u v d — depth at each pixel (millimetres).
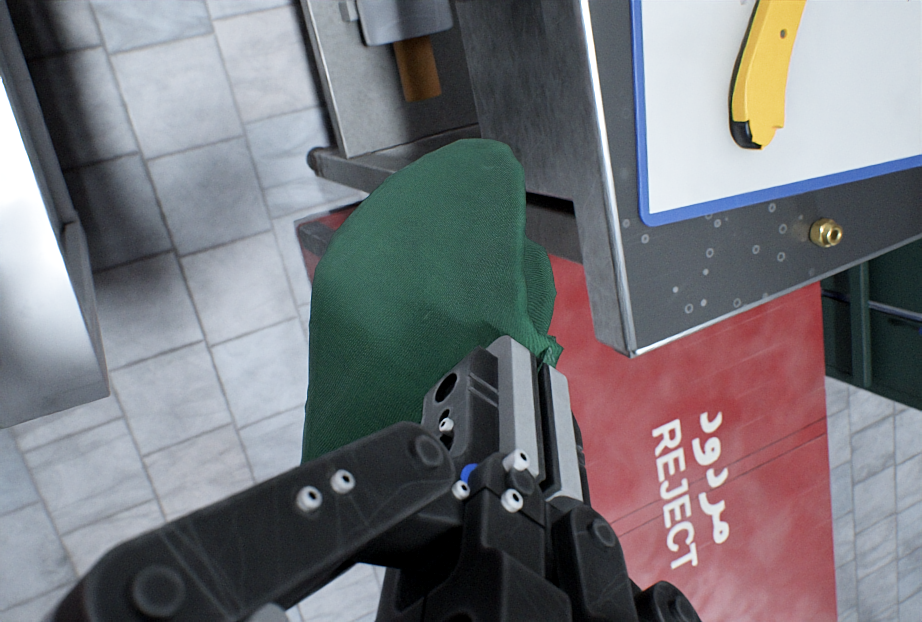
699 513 1068
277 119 1250
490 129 654
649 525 1035
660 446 1010
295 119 1262
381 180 979
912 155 574
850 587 2152
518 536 119
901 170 579
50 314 525
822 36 514
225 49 1195
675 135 485
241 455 1357
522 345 169
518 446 137
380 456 110
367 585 1522
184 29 1166
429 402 158
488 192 211
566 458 146
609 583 127
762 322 1032
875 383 1609
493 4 584
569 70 472
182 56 1174
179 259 1240
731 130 501
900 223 592
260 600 83
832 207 560
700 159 497
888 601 2240
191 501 1340
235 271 1280
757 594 1157
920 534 2226
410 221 226
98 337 636
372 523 101
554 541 132
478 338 178
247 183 1255
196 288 1261
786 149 524
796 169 531
